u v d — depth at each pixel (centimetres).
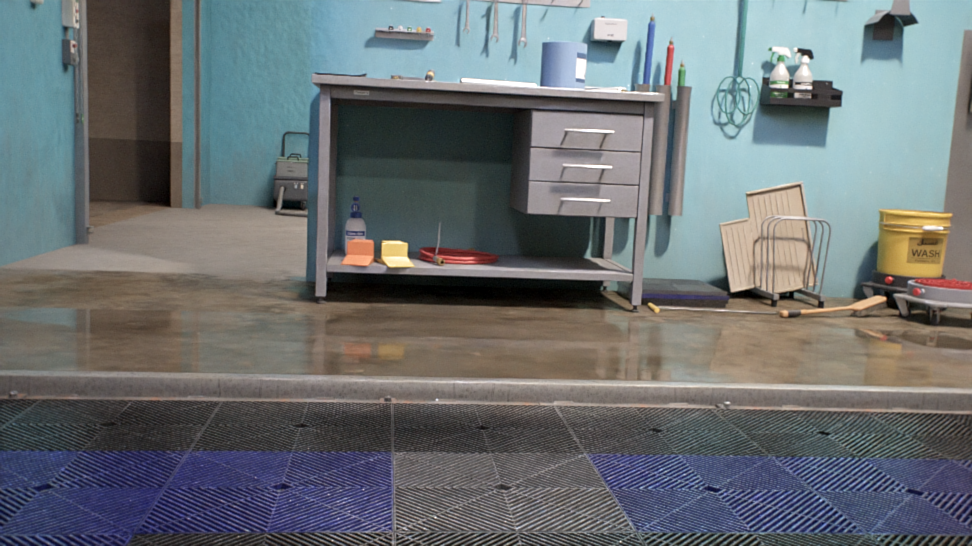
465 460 186.4
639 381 243.1
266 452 186.0
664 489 175.7
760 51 445.3
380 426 206.7
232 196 943.5
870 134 456.5
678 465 189.8
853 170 457.9
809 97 441.4
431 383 233.0
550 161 377.3
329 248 426.7
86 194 540.4
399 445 194.0
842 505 172.1
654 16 437.6
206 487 166.3
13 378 221.8
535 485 174.1
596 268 402.4
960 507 176.4
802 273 444.3
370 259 381.8
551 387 236.6
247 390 228.2
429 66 429.2
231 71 928.0
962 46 455.7
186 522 150.6
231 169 940.0
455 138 434.7
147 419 204.5
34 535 143.9
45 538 143.8
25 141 462.5
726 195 452.5
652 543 150.6
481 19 429.1
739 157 450.8
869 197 460.5
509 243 443.8
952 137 461.0
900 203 462.7
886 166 459.4
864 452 205.8
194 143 855.8
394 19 424.9
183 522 150.7
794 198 440.9
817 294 427.3
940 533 161.8
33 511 153.0
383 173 433.1
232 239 606.5
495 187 439.7
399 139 432.0
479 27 429.5
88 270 437.6
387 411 219.6
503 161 438.5
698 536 154.8
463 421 213.7
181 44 843.8
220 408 215.2
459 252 425.4
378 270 375.8
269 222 751.1
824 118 452.9
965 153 462.8
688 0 438.4
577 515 161.1
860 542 155.8
